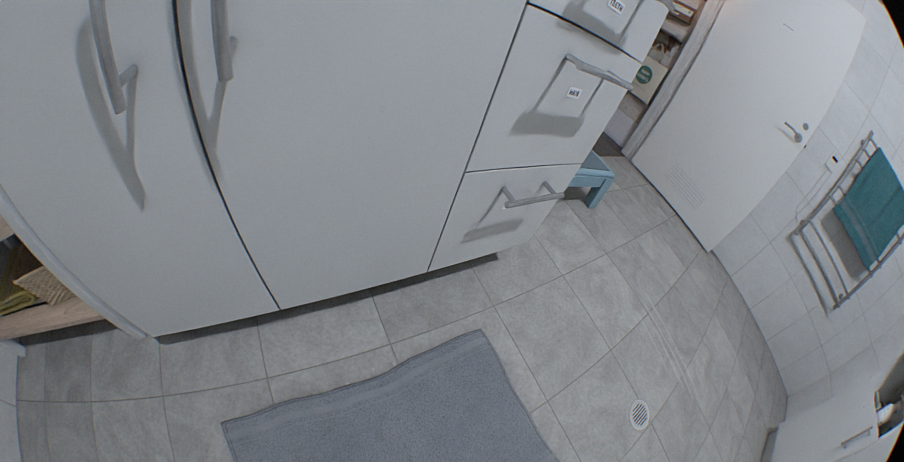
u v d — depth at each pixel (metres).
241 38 0.145
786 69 0.489
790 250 0.783
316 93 0.217
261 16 0.140
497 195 0.484
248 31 0.143
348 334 0.604
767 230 0.940
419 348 0.624
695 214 1.333
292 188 0.286
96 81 0.081
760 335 0.950
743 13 0.579
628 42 0.295
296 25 0.160
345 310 0.640
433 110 0.290
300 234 0.348
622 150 1.807
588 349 0.710
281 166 0.258
